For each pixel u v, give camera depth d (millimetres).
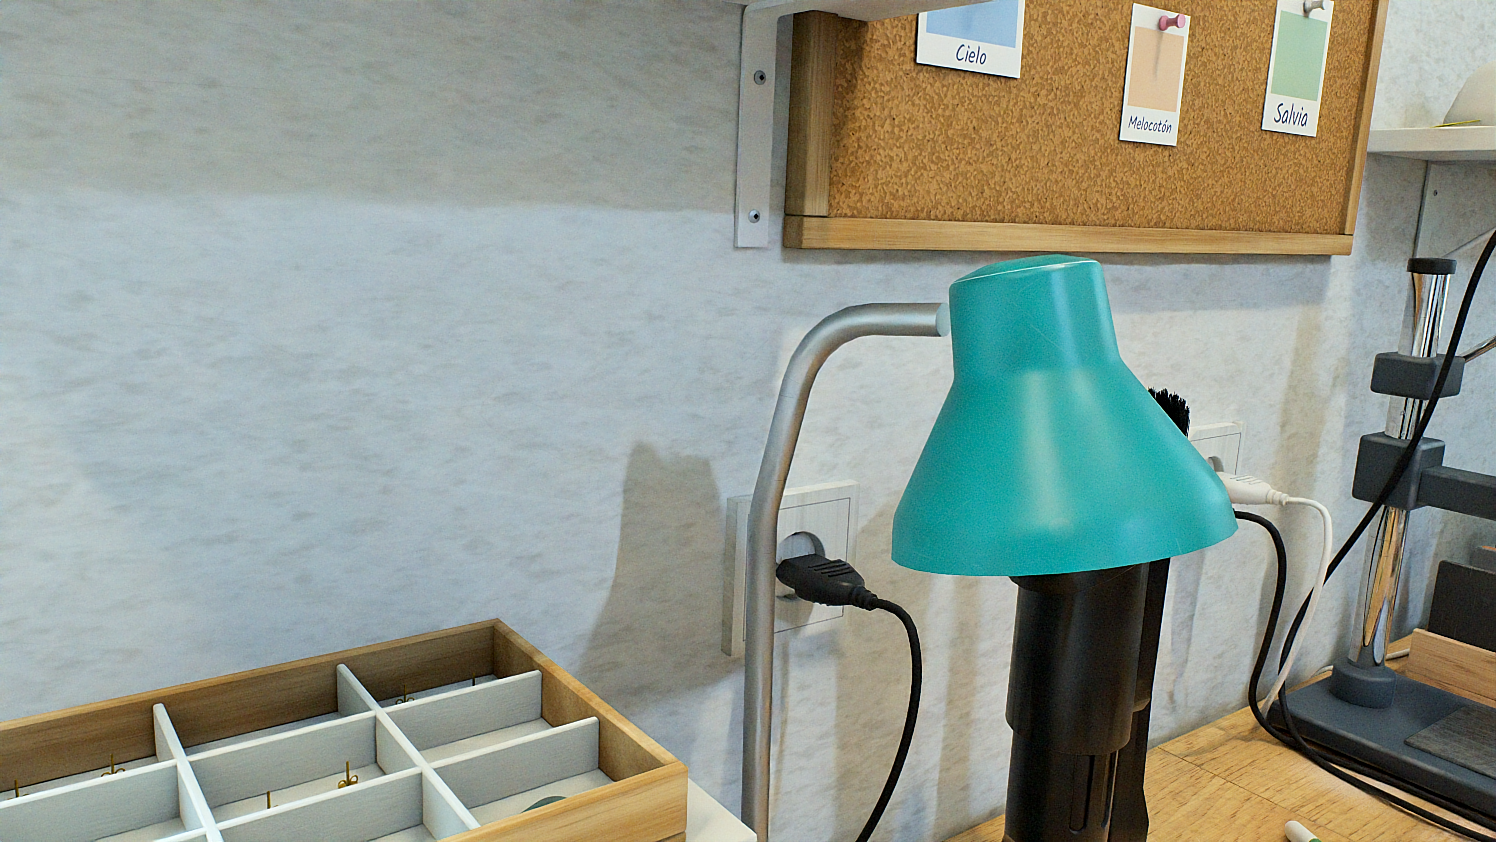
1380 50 820
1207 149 720
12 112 350
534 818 287
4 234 354
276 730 368
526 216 460
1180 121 697
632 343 502
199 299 392
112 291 375
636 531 523
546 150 460
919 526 326
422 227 435
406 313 437
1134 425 313
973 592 682
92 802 300
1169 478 306
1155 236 696
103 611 392
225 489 409
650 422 516
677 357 518
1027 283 320
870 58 537
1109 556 294
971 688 699
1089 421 311
